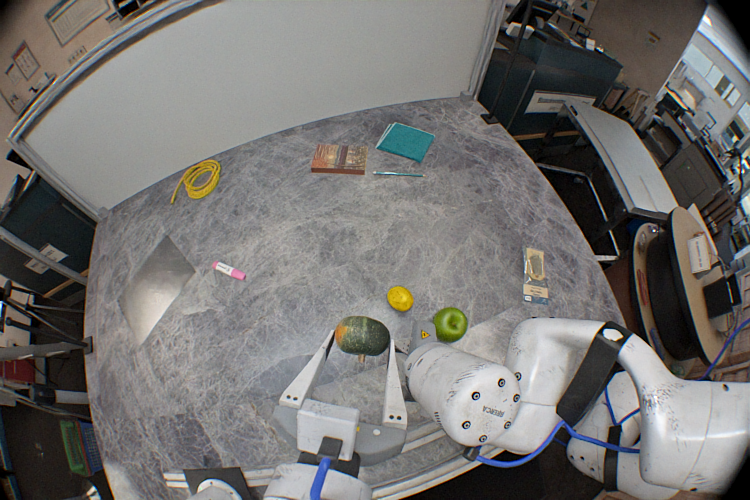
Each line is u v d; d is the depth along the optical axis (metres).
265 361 0.546
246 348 0.558
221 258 0.658
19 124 0.226
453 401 0.161
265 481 0.391
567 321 0.172
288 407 0.195
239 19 0.460
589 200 1.735
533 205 0.720
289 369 0.539
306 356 0.552
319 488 0.088
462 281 0.619
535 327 0.193
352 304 0.602
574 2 1.961
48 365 1.091
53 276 1.005
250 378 0.527
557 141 1.746
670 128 1.391
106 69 0.362
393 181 0.754
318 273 0.636
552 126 1.368
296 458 0.450
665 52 1.192
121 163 0.649
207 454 0.437
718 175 0.687
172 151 0.736
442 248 0.659
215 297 0.611
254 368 0.538
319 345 0.563
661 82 1.588
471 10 0.588
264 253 0.662
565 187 1.787
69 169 0.512
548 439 0.147
